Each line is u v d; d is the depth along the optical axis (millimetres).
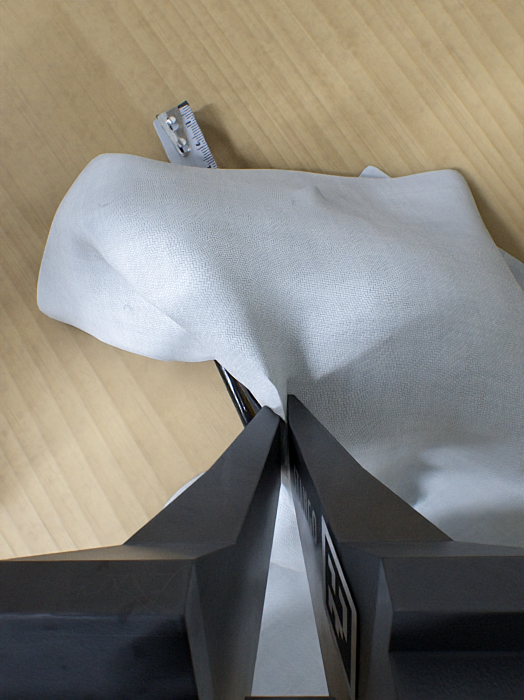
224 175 159
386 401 125
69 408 207
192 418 205
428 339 122
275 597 198
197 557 52
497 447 139
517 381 131
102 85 213
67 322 193
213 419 205
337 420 126
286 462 116
